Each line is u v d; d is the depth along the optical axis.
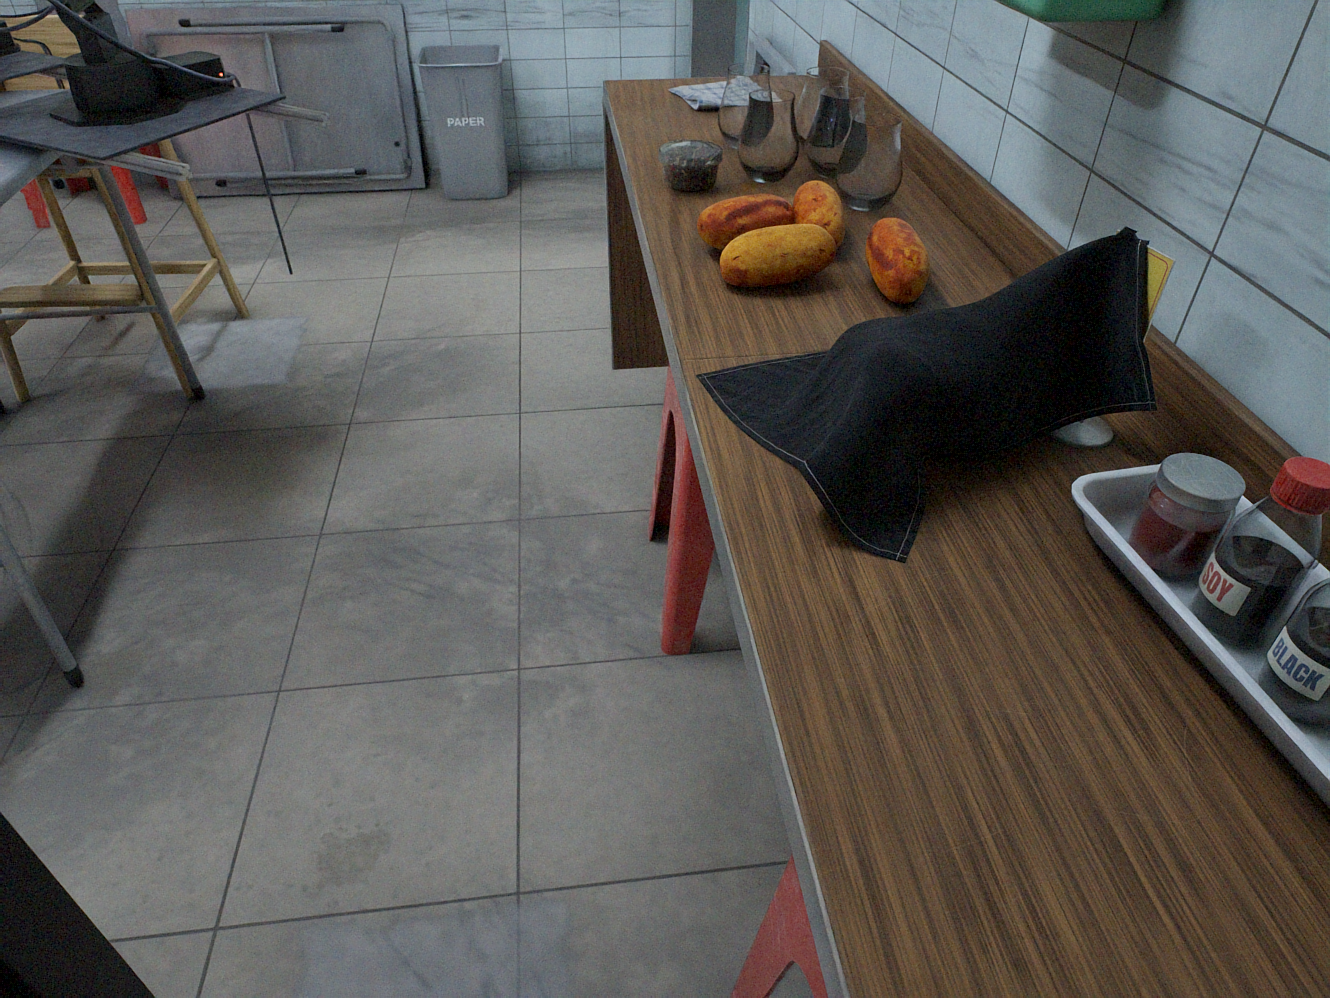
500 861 1.266
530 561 1.749
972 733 0.530
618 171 1.782
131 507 1.870
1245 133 0.684
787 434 0.755
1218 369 0.731
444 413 2.152
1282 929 0.440
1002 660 0.574
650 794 1.351
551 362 2.342
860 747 0.522
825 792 0.498
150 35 2.956
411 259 2.832
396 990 1.131
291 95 3.118
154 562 1.740
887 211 1.166
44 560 1.743
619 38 3.214
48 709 1.466
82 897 1.222
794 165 1.301
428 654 1.563
